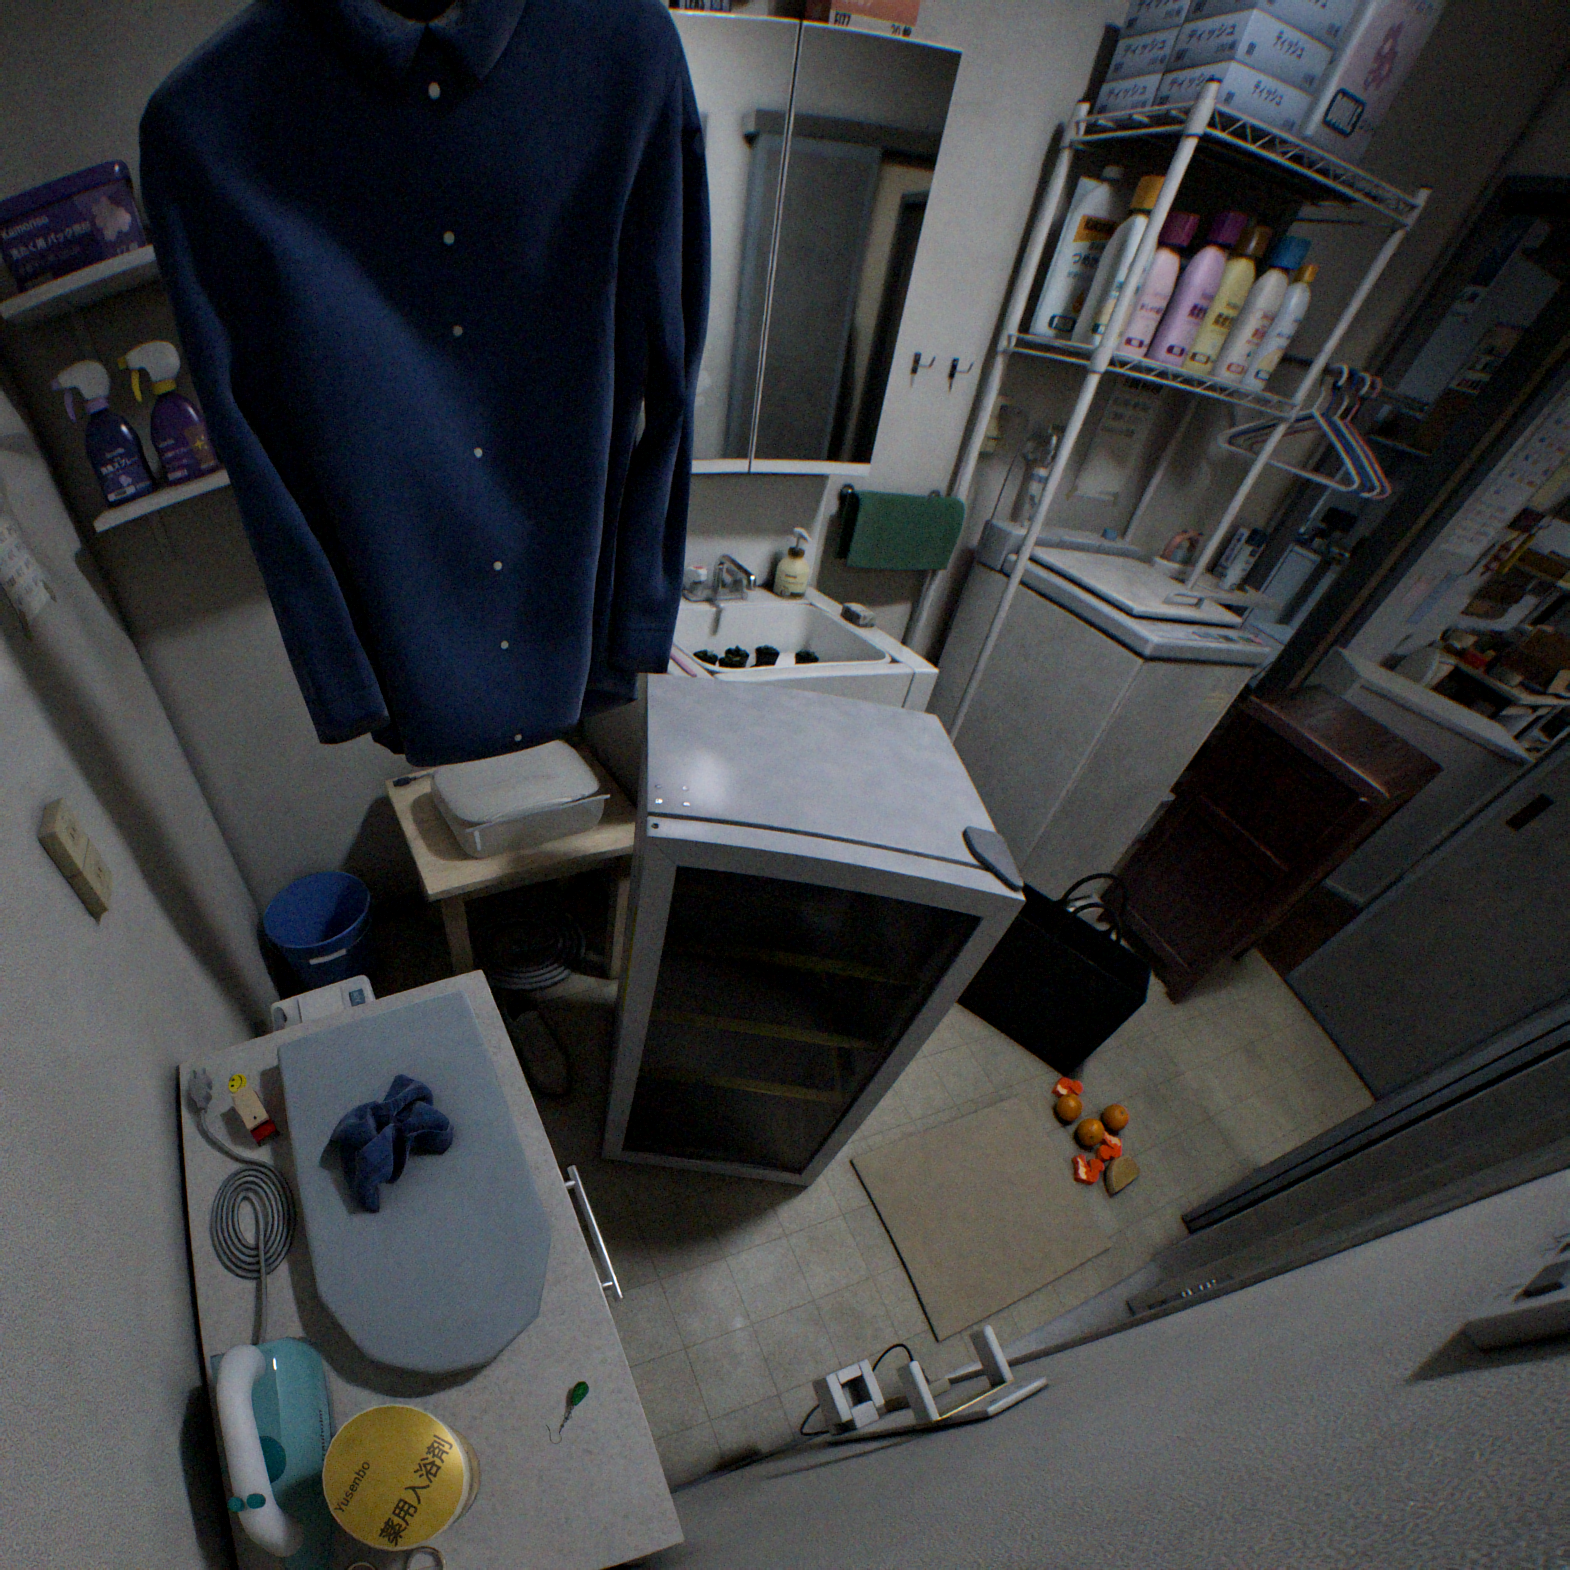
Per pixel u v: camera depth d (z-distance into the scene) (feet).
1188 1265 3.375
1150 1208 3.873
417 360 1.227
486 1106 2.216
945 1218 4.152
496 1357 1.995
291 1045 2.445
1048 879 4.533
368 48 0.536
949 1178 4.268
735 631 3.717
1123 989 3.572
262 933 5.594
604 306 1.085
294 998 3.810
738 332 1.979
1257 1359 0.800
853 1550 1.121
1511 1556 0.172
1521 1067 1.445
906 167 1.230
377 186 0.807
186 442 2.186
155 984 2.711
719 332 1.984
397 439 1.397
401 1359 1.902
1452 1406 0.323
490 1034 2.499
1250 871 3.385
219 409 1.199
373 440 1.374
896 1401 3.159
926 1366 3.796
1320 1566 0.296
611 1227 4.562
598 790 4.365
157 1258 2.090
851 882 2.170
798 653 3.639
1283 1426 0.537
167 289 0.910
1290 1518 0.376
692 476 2.963
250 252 0.874
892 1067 3.053
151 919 2.831
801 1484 2.183
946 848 2.087
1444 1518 0.236
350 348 1.128
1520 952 2.225
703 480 2.986
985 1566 0.729
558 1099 5.044
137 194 1.336
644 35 0.533
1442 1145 1.601
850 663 3.103
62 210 1.176
